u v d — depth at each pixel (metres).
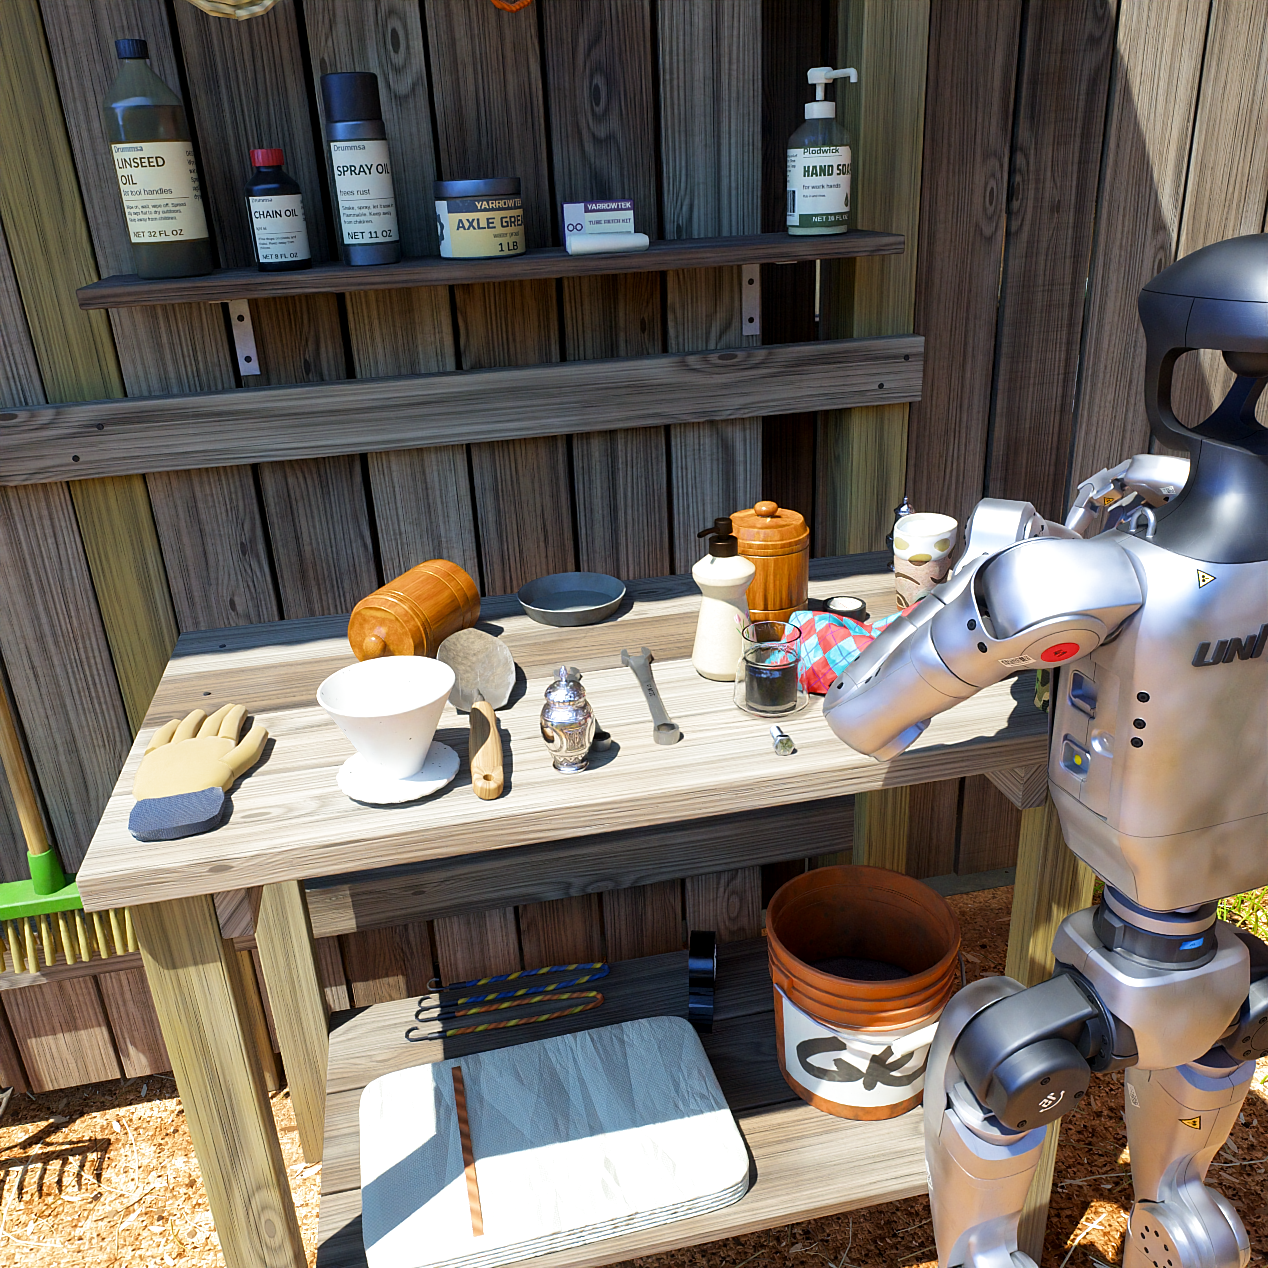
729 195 1.443
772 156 1.599
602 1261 1.271
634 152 1.399
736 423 1.561
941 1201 1.060
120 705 1.533
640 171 1.409
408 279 1.236
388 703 1.060
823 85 1.325
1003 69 1.619
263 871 0.956
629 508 1.576
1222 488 0.756
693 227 1.449
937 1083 1.003
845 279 1.551
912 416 1.795
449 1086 1.465
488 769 1.016
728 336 1.512
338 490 1.483
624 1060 1.494
